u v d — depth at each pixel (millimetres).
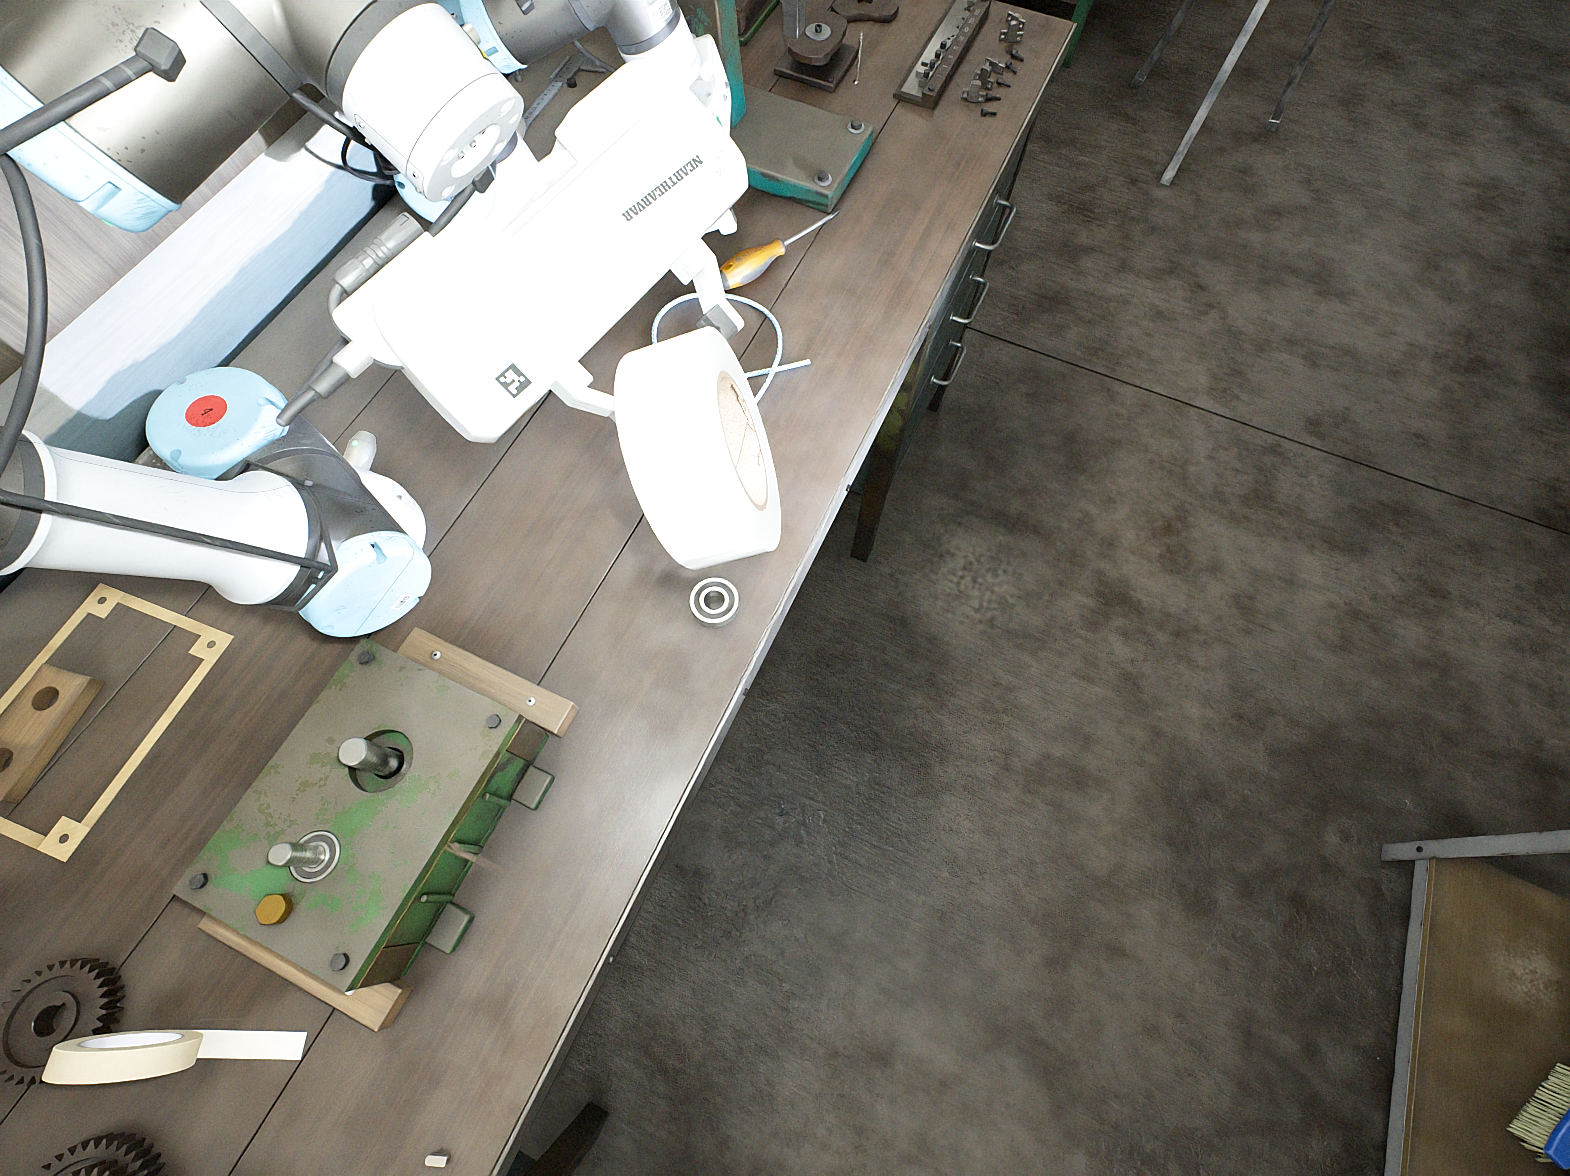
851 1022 1305
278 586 473
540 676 666
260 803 537
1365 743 1513
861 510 1467
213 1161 524
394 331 306
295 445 542
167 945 578
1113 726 1521
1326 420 1833
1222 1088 1273
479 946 578
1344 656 1587
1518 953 1255
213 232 748
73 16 263
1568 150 2224
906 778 1474
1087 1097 1265
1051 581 1651
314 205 833
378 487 672
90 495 376
